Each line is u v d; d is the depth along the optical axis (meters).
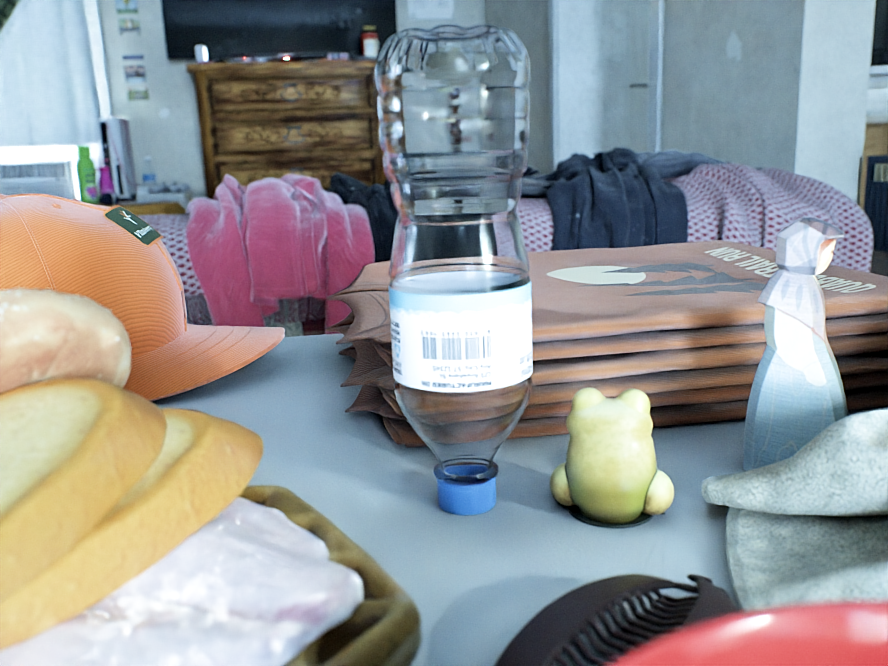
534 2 3.871
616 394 0.461
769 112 2.256
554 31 3.631
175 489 0.246
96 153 4.533
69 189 4.416
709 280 0.615
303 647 0.221
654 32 2.786
